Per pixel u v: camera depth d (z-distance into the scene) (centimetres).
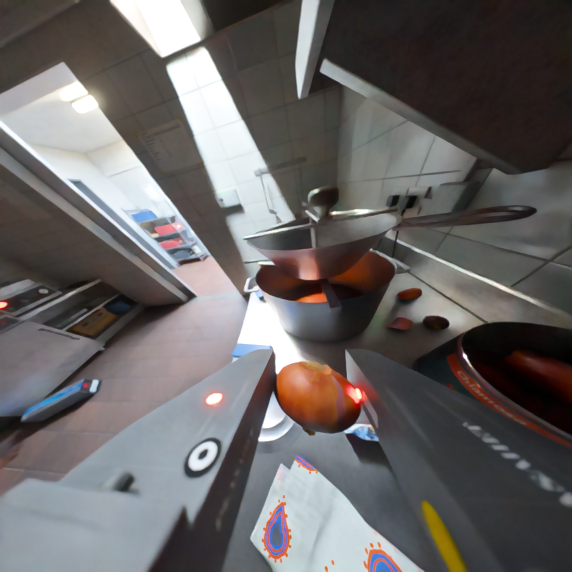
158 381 123.8
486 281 30.8
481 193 29.7
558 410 17.2
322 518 17.1
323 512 17.3
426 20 13.5
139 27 55.7
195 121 81.9
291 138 86.8
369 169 63.9
